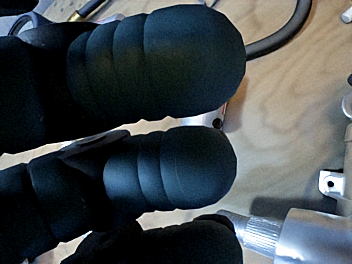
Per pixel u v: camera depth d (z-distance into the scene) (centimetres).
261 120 15.5
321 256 7.7
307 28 14.5
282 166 14.6
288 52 15.0
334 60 13.6
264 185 15.0
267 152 15.2
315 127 13.9
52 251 24.0
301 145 14.2
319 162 13.6
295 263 8.2
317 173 13.6
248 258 14.9
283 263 8.6
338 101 13.3
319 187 13.0
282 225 10.3
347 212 9.6
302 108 14.4
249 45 15.3
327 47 13.8
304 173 13.9
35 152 26.7
